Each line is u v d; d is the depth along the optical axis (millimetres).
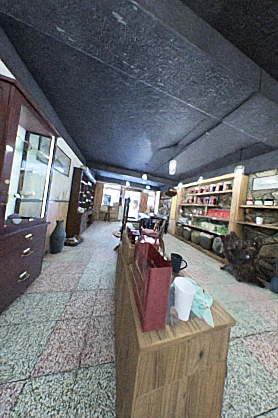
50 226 1960
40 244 1196
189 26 687
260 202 1983
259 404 601
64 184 2313
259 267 1978
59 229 1899
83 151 2973
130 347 401
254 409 583
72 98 1421
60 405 526
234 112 1116
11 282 879
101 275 1480
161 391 347
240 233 2252
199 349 392
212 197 2847
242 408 582
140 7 594
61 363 658
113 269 1647
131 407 323
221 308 484
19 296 1041
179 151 2363
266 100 968
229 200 2621
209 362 408
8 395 535
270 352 848
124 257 833
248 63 862
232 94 955
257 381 686
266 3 643
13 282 899
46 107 1485
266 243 1915
